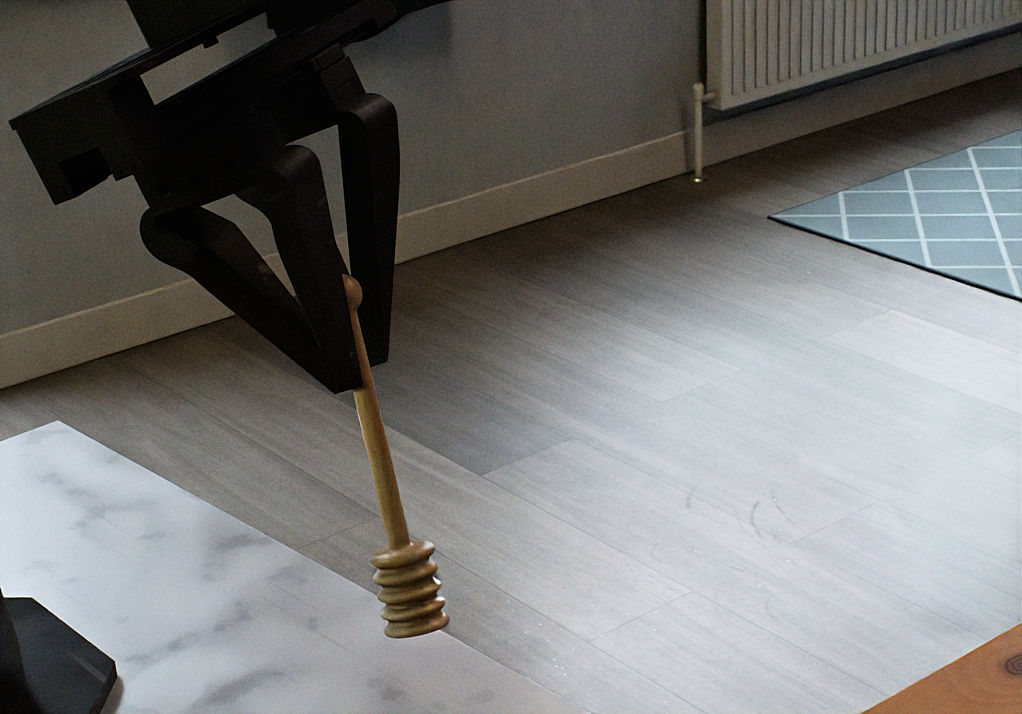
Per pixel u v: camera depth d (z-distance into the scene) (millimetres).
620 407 3016
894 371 3093
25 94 3069
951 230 3651
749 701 2265
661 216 3811
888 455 2825
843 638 2380
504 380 3128
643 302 3407
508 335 3298
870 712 897
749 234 3696
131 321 3302
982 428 2893
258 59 545
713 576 2531
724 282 3476
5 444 1176
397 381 3144
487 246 3700
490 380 3131
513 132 3732
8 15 3011
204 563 1031
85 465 1145
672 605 2469
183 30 539
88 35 3107
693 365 3150
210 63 3264
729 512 2688
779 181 3974
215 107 519
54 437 1182
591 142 3869
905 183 3909
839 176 3986
